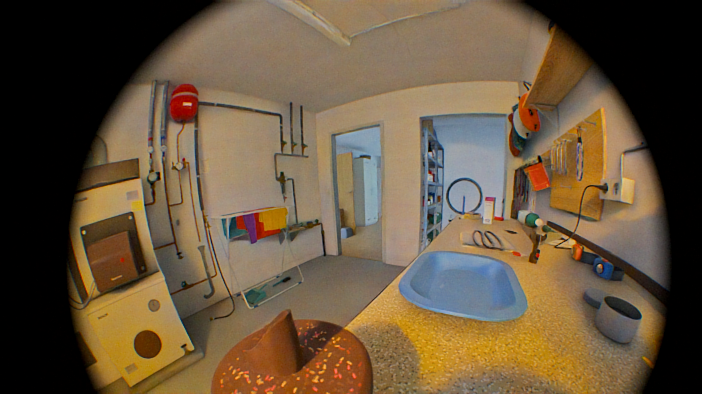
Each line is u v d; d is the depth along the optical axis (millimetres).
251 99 1803
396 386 153
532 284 306
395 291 314
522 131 1148
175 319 1024
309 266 3006
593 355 132
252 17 634
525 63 973
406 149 2330
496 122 2762
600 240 451
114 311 631
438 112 1974
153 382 795
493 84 1535
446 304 220
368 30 971
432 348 193
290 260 2923
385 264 2990
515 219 1843
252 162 2090
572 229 683
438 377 158
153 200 1177
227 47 847
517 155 1635
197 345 1226
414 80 1801
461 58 1248
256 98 1853
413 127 2185
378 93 2178
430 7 686
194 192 1572
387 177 2583
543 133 982
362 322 242
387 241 2898
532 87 591
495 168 3182
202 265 1781
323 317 1760
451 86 1774
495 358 168
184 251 1583
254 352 76
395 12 774
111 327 603
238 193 2028
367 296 2106
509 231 767
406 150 2335
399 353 190
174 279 1511
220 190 1825
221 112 1557
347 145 5214
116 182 644
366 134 4194
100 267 535
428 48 1180
